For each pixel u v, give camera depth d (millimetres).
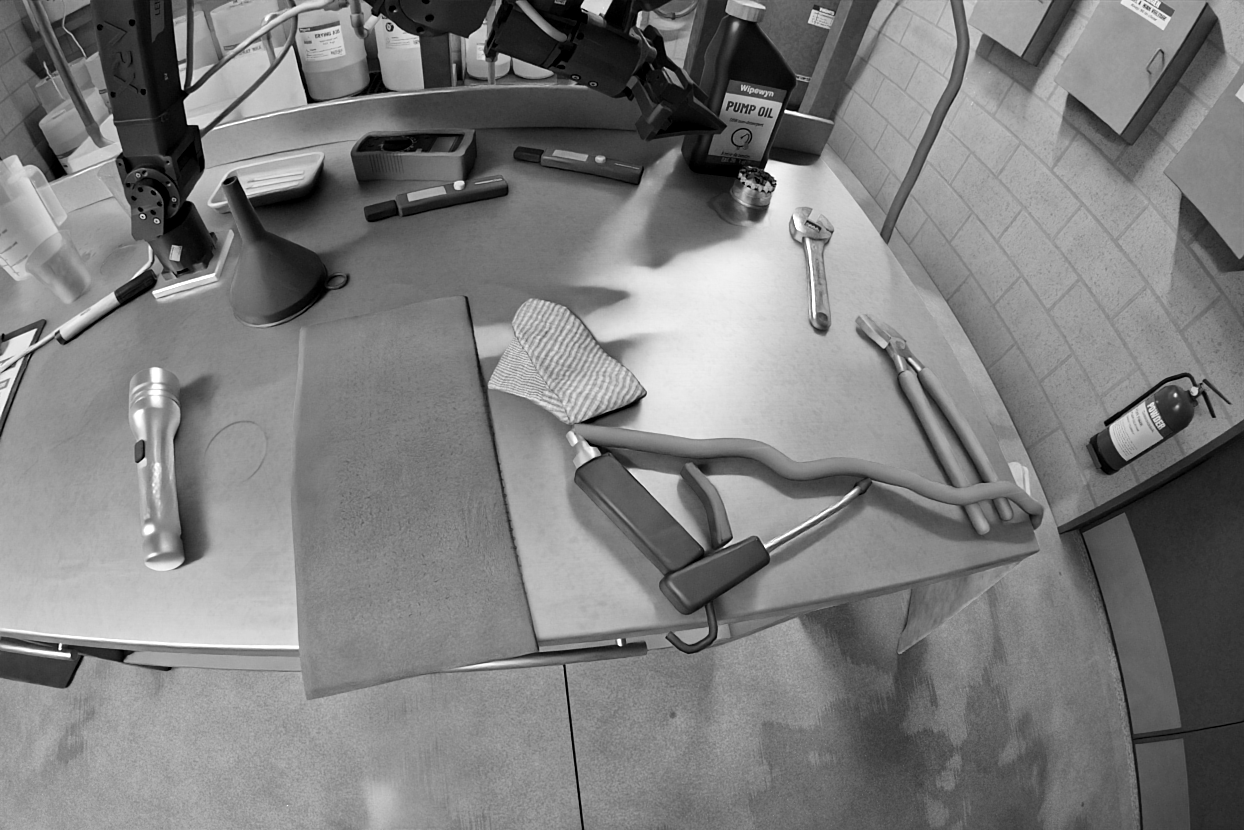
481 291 421
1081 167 1048
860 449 381
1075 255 1190
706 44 531
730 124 479
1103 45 697
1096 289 1136
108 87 214
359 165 476
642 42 292
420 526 317
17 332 370
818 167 602
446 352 380
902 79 1773
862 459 357
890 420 398
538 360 378
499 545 317
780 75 420
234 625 280
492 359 388
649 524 314
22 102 1383
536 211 480
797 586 325
